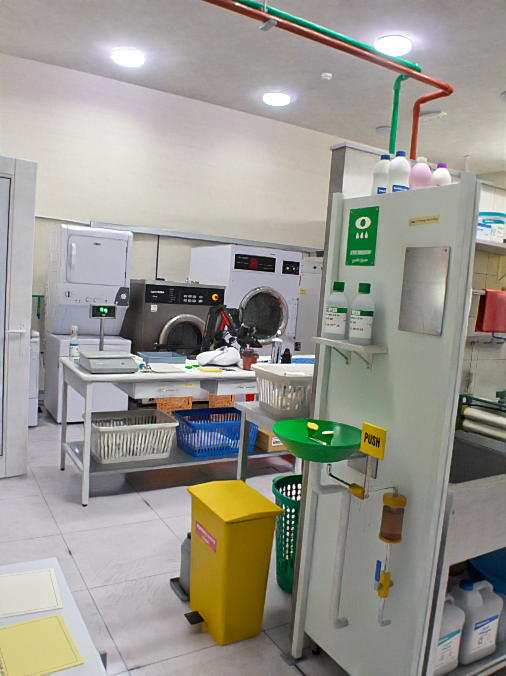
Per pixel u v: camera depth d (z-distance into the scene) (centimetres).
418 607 156.7
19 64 577.1
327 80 574.2
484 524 177.2
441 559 160.6
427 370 159.8
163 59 563.0
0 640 86.0
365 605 180.4
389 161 197.1
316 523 204.6
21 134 588.0
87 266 521.5
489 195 241.0
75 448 382.1
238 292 607.0
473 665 182.7
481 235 215.3
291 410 246.3
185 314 557.5
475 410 214.9
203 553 224.8
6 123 578.7
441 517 155.0
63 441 394.4
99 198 640.8
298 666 206.0
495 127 695.1
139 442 365.1
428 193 160.1
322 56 527.6
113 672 194.7
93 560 273.8
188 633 221.6
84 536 298.6
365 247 183.1
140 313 551.2
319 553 202.6
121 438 357.7
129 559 278.0
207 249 646.6
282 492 276.1
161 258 689.9
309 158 785.6
